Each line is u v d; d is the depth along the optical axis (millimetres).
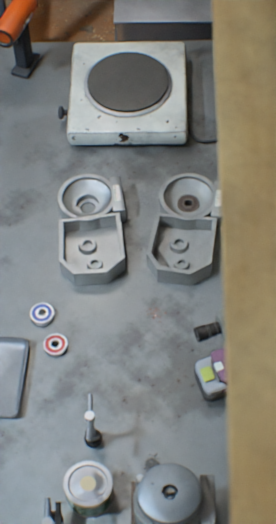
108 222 2209
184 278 2128
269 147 1016
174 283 2150
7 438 1972
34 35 3807
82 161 2329
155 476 1729
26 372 2048
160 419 1988
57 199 2273
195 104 2413
